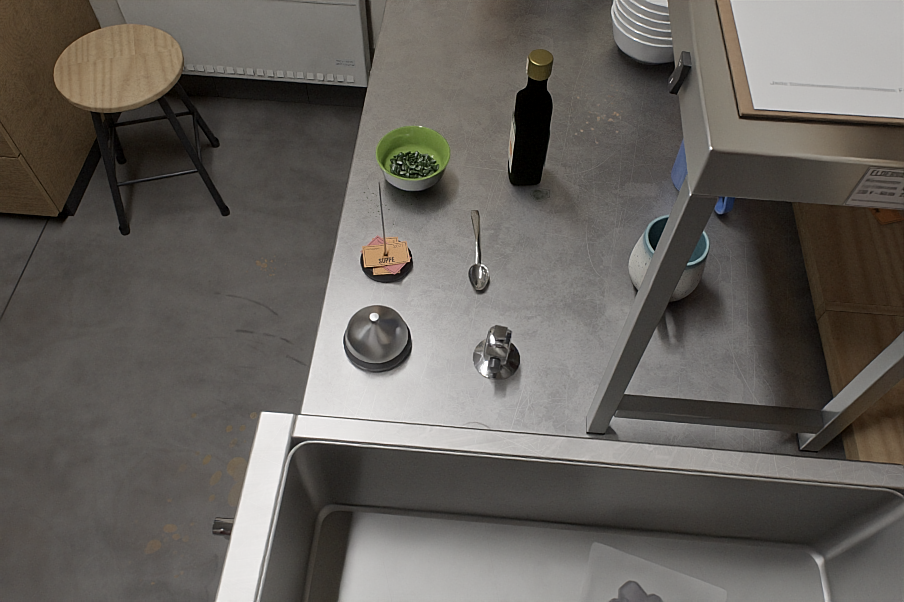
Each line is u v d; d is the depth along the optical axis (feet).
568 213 3.476
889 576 2.078
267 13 6.725
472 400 2.951
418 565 2.415
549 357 3.063
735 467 2.051
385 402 2.938
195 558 5.455
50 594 5.300
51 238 6.986
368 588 2.374
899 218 3.285
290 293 6.715
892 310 3.028
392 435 2.079
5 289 6.671
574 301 3.213
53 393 6.137
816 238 3.220
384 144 3.498
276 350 6.399
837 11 1.829
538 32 4.176
